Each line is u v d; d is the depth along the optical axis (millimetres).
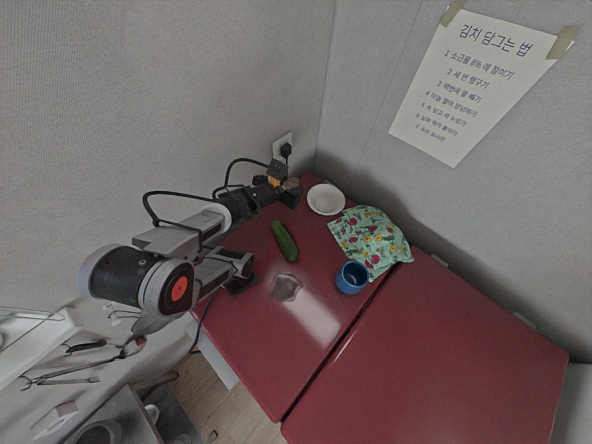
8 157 272
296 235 696
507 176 485
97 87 293
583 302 542
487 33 372
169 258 236
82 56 266
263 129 586
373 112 611
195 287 313
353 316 579
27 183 300
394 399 492
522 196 489
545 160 424
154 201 471
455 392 500
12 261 344
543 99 376
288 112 619
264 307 585
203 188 556
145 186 434
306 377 509
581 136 372
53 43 244
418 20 423
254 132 567
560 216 464
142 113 351
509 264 616
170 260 227
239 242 680
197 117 425
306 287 614
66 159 316
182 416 1127
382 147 663
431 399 493
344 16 509
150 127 373
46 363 528
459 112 471
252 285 609
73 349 542
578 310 563
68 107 284
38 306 423
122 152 365
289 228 708
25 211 318
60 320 421
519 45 356
